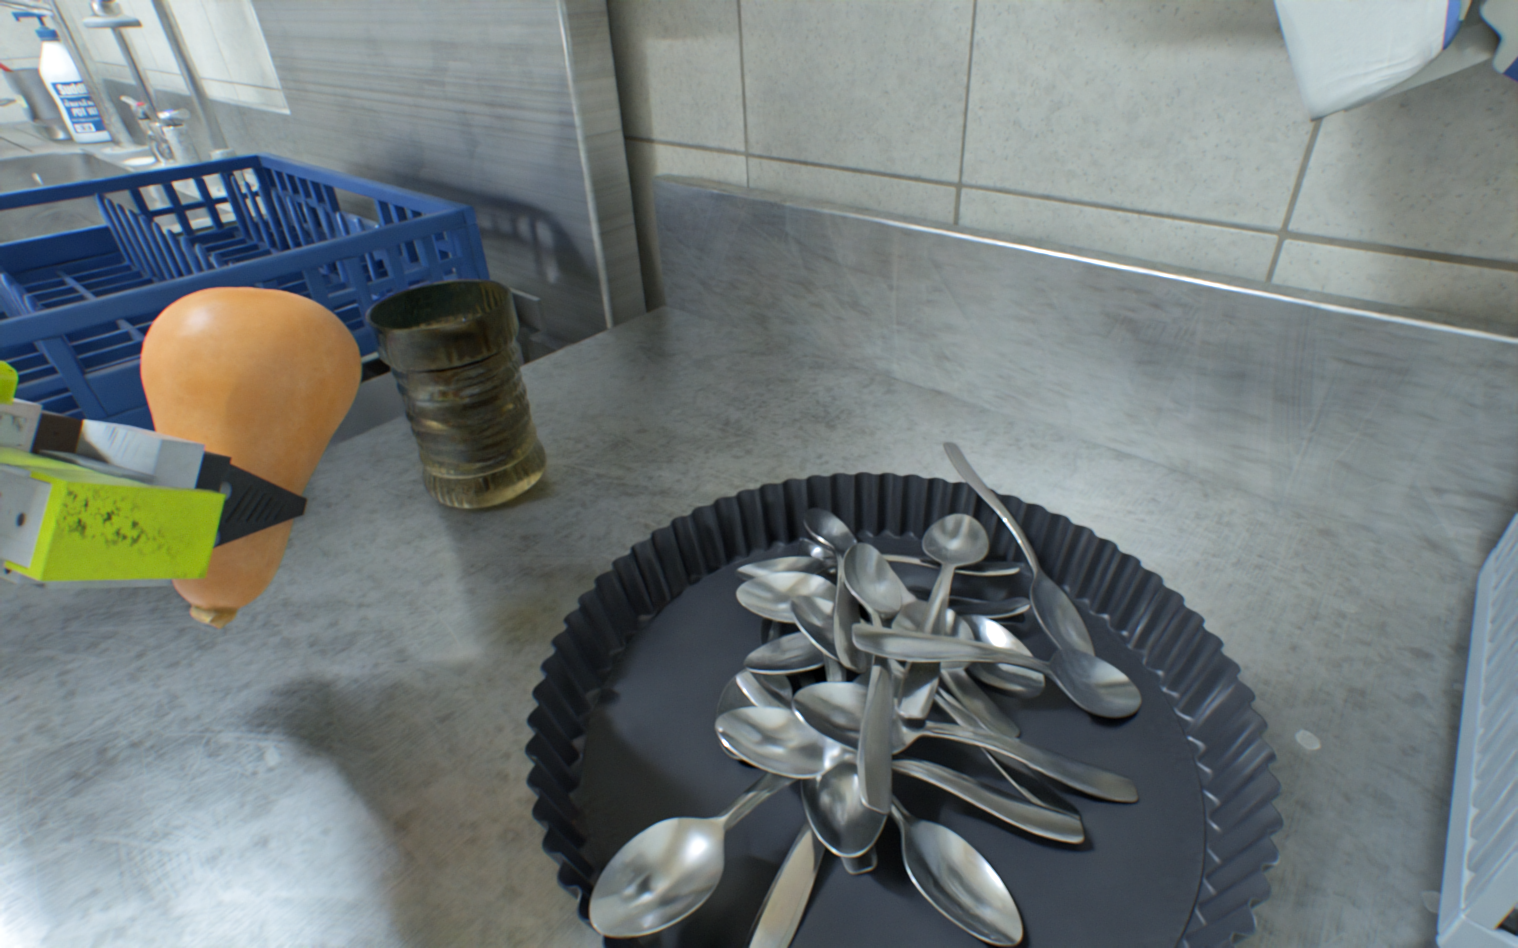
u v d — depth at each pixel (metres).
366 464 0.518
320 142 1.025
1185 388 0.456
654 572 0.389
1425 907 0.259
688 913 0.232
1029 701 0.334
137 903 0.275
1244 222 0.434
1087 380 0.494
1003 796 0.281
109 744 0.333
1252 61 0.400
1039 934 0.254
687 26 0.630
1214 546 0.418
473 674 0.359
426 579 0.417
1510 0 0.273
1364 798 0.292
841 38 0.546
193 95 1.169
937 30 0.499
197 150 1.477
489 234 0.840
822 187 0.613
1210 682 0.314
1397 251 0.396
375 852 0.287
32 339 0.499
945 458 0.500
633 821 0.293
